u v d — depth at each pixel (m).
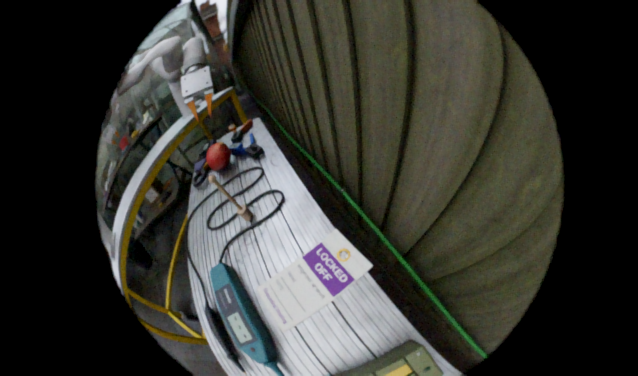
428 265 0.283
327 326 0.141
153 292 0.463
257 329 0.123
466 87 0.088
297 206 0.266
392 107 0.186
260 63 0.679
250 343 0.106
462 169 0.134
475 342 0.113
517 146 0.065
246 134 0.486
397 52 0.126
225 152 0.342
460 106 0.105
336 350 0.118
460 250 0.180
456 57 0.078
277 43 0.368
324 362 0.107
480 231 0.136
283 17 0.244
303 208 0.260
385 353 0.104
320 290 0.172
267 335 0.127
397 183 0.276
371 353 0.111
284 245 0.222
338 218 0.789
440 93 0.119
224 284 0.159
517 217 0.078
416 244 0.307
